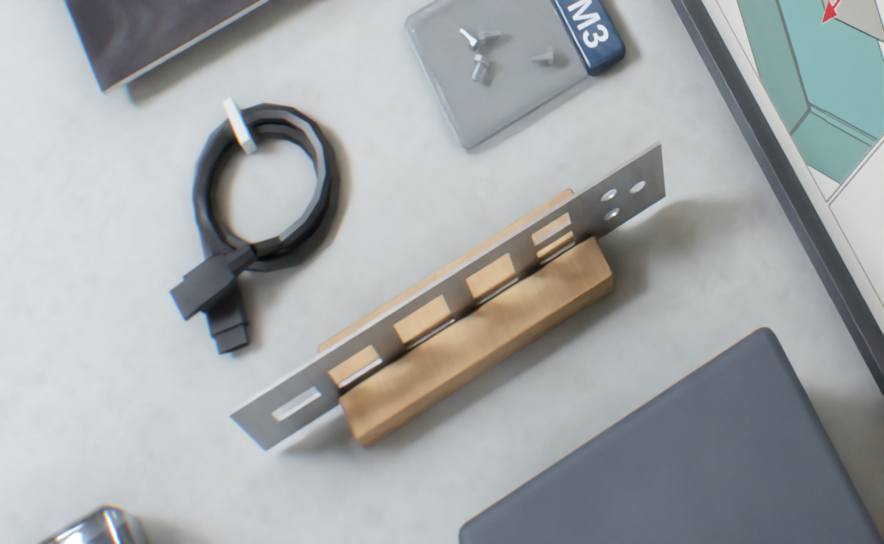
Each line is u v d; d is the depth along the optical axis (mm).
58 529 543
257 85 595
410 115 591
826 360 561
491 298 555
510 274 554
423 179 583
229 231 573
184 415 555
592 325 565
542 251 556
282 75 596
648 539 468
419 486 547
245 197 581
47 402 557
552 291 552
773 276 570
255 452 551
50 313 567
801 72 555
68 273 572
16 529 543
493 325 548
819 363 560
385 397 540
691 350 562
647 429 478
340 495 546
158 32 587
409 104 592
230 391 558
